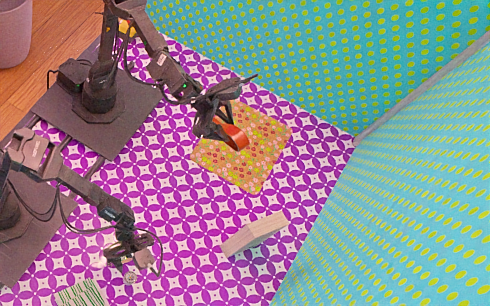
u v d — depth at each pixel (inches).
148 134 55.24
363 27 44.89
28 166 33.05
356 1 43.41
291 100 57.13
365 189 43.27
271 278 48.41
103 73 50.43
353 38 46.33
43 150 33.82
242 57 56.58
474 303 21.31
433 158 34.53
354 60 48.08
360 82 49.60
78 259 48.85
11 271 47.11
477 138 30.53
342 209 45.51
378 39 44.90
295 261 48.48
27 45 91.31
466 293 22.20
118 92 55.90
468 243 24.46
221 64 59.49
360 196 43.29
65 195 50.65
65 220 36.63
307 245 48.24
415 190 33.88
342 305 32.85
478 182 27.20
